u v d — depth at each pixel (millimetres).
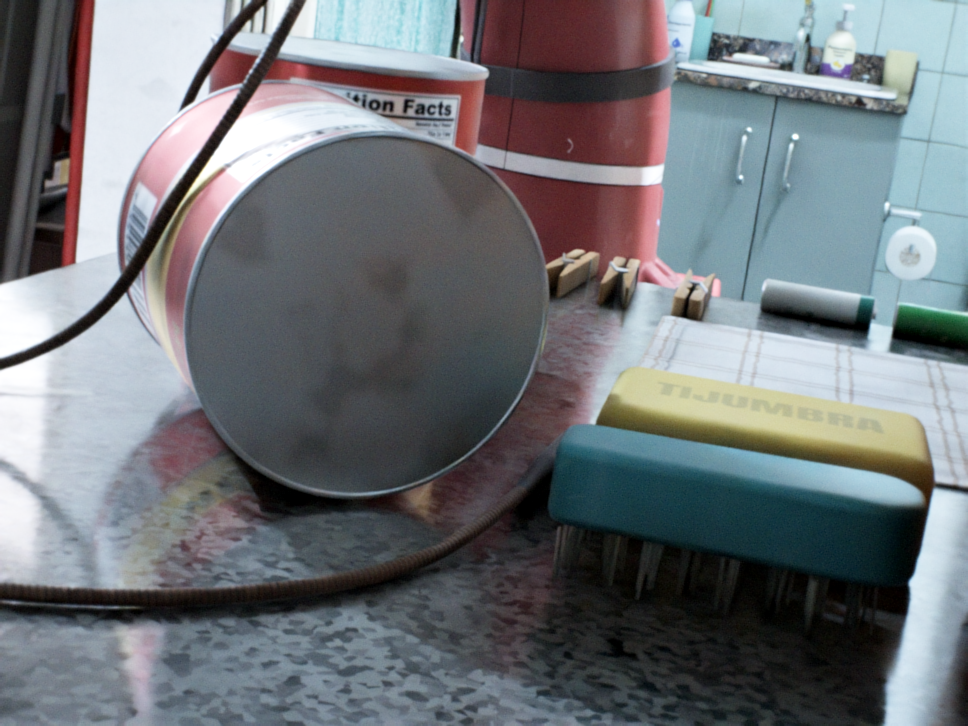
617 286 745
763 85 3323
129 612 346
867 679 363
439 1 2782
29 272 2733
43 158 2559
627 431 402
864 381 637
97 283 632
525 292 430
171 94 2091
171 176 451
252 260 402
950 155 3703
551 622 370
